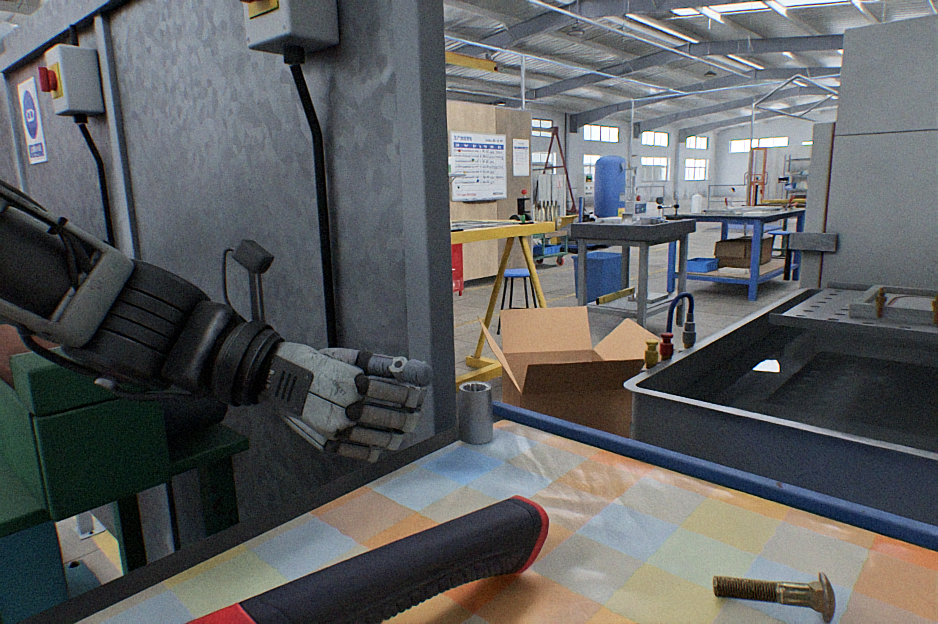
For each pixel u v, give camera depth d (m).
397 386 0.428
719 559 0.347
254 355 0.426
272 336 0.445
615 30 10.933
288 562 0.354
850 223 1.659
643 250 4.094
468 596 0.321
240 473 1.110
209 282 1.065
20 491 0.763
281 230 0.875
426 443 0.516
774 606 0.308
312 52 0.756
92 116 1.325
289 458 0.973
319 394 0.419
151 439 0.753
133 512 1.278
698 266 6.011
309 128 0.787
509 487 0.436
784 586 0.301
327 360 0.429
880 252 1.623
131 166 1.221
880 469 0.713
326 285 0.794
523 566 0.333
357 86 0.709
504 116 6.796
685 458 0.459
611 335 2.970
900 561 0.342
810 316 1.249
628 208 11.086
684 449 0.879
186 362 0.422
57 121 1.499
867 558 0.345
